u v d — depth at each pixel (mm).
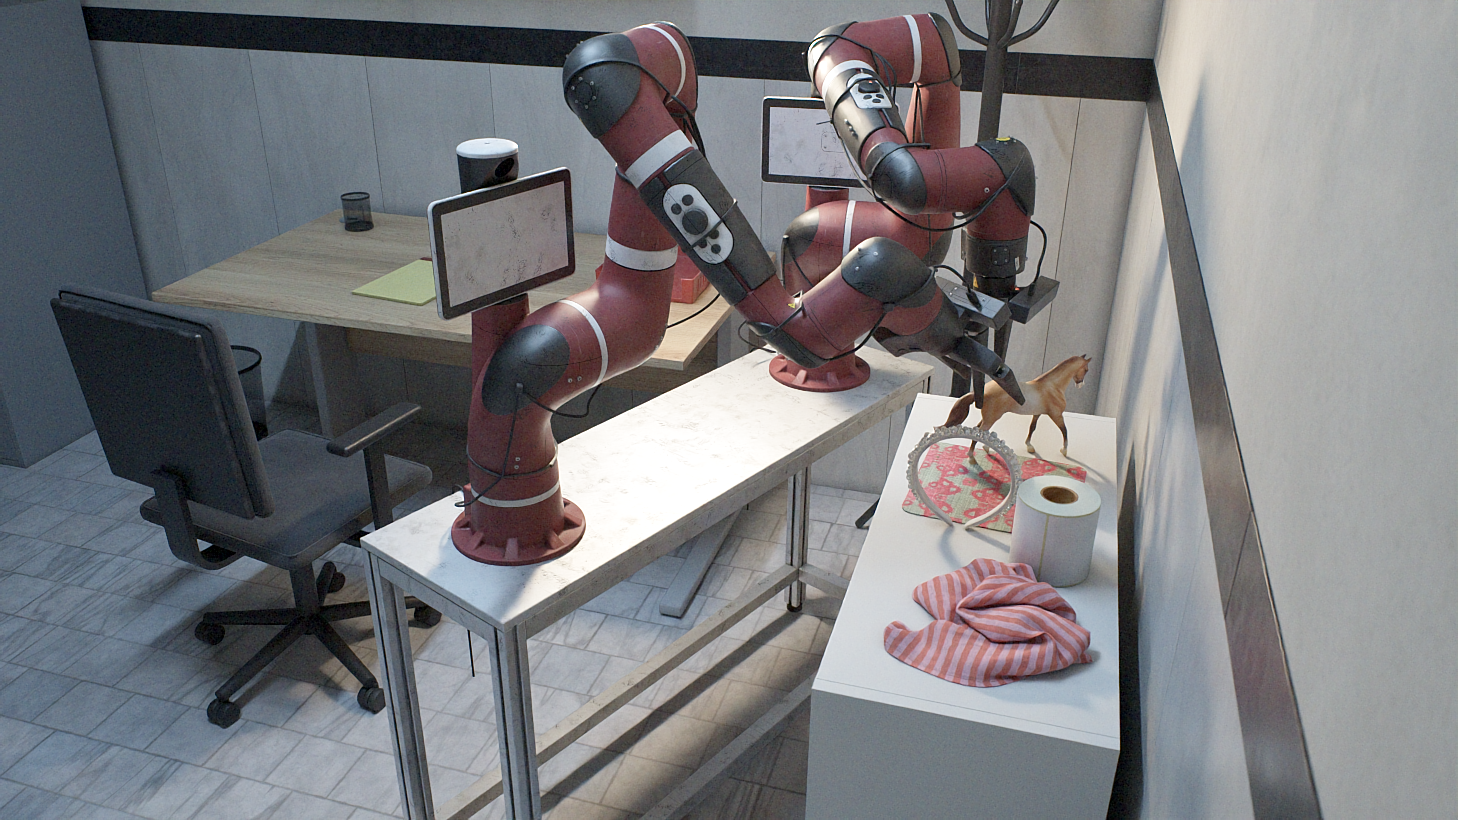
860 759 1260
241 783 2335
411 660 1885
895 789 1263
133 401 2177
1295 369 753
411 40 3239
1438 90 536
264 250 3147
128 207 3794
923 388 2381
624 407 3547
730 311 2788
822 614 2869
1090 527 1385
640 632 2798
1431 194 525
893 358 2430
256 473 2158
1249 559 805
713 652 2729
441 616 2852
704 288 2873
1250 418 884
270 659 2564
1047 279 1611
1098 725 1188
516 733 1673
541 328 1581
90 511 3299
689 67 1505
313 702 2560
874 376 2345
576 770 2374
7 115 3301
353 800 2295
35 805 2278
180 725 2490
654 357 2490
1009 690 1237
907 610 1368
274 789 2321
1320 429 666
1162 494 1357
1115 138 2796
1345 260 663
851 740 1252
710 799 2303
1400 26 616
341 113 3405
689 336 2598
